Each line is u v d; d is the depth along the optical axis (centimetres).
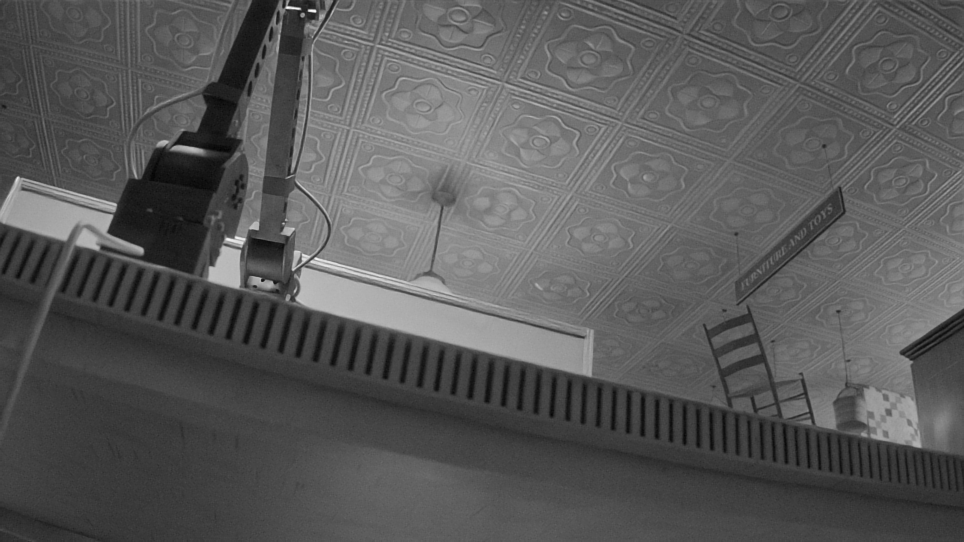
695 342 541.7
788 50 320.2
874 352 528.3
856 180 382.4
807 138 363.0
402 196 440.5
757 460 60.1
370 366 54.9
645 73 344.1
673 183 404.5
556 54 341.5
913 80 320.2
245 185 74.8
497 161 406.7
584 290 500.9
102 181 458.8
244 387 55.0
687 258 458.9
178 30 349.2
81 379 53.0
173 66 369.9
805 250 438.1
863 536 65.7
